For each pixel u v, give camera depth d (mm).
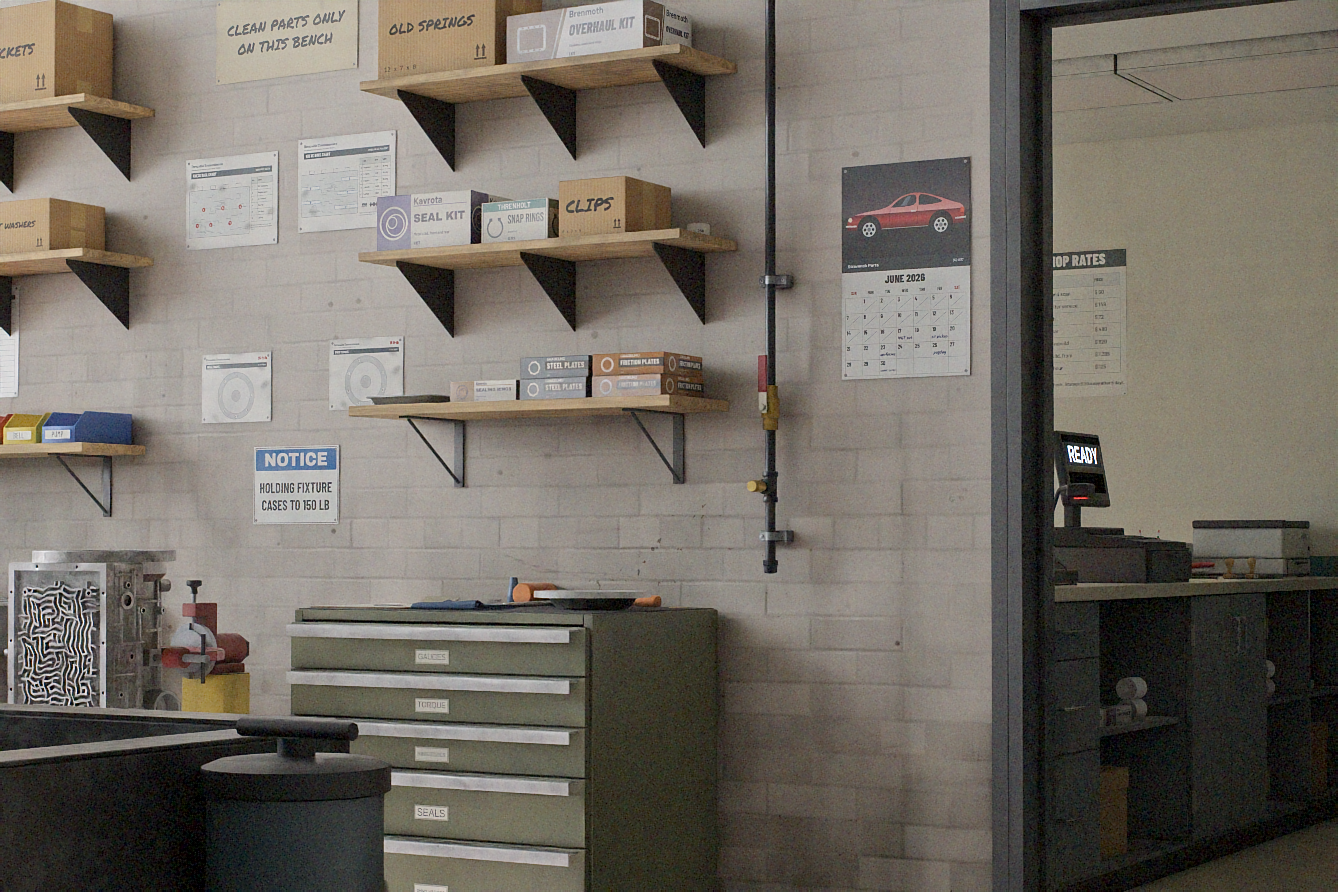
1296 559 9308
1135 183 9890
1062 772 6683
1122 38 7972
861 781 4841
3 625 5392
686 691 4888
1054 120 9497
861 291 4876
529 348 5278
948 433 4773
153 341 5825
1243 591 8092
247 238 5686
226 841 1497
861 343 4872
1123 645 7751
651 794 4762
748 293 5010
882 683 4826
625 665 4687
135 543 5832
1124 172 9916
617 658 4662
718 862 4998
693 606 5049
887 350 4843
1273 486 9560
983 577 4725
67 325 5968
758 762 4960
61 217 5754
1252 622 8205
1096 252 9962
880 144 4869
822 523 4905
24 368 6036
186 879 1548
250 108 5698
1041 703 4731
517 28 5079
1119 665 7755
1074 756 6763
